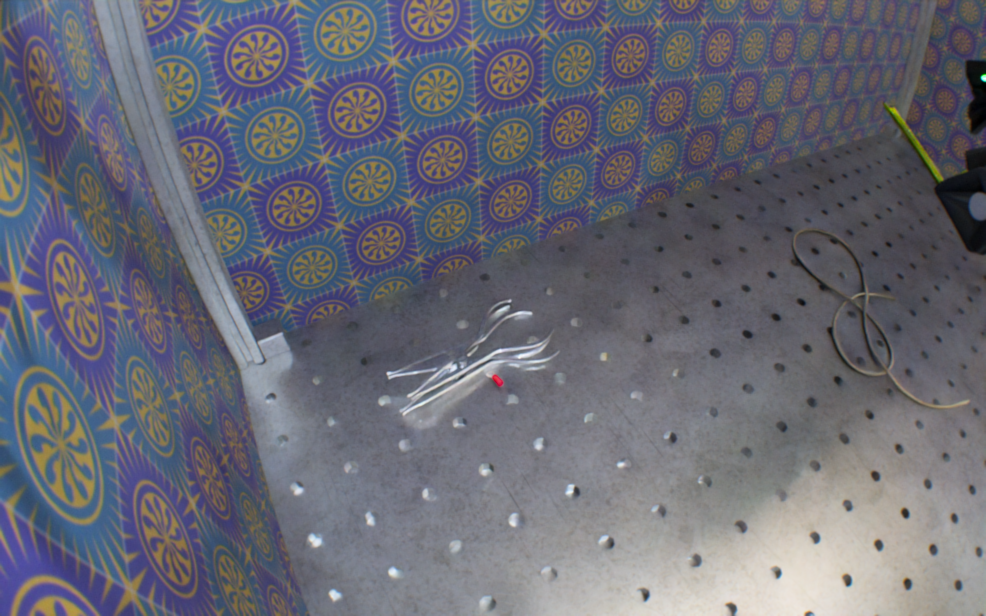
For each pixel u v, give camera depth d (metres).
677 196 0.712
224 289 0.449
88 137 0.222
